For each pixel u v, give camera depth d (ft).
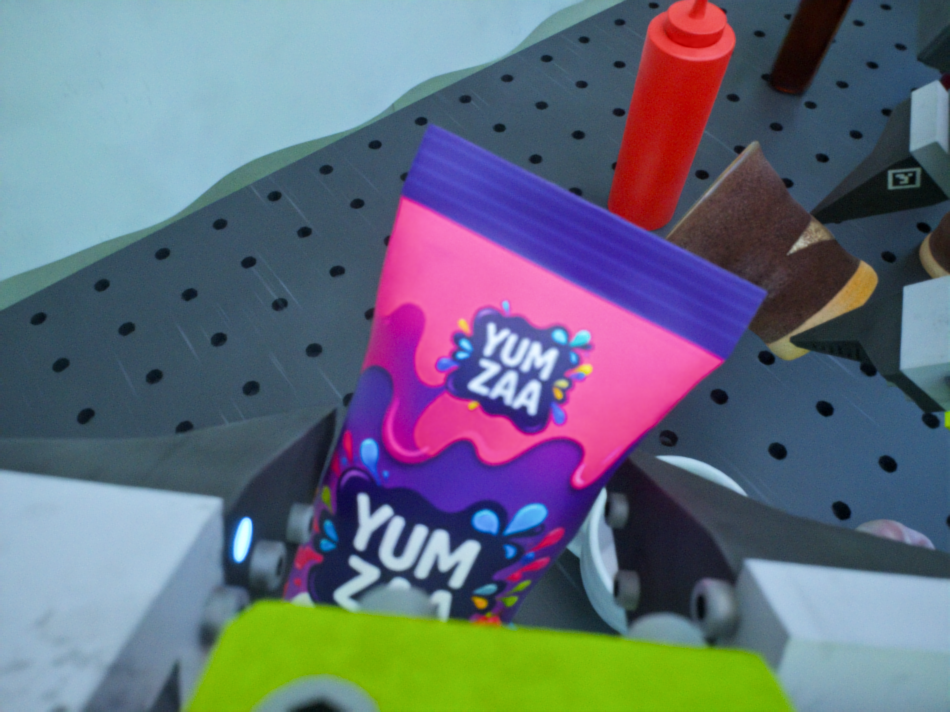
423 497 0.341
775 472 1.372
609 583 0.937
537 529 0.346
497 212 0.335
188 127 1.645
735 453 1.395
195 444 0.280
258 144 1.837
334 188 1.805
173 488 0.229
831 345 0.938
